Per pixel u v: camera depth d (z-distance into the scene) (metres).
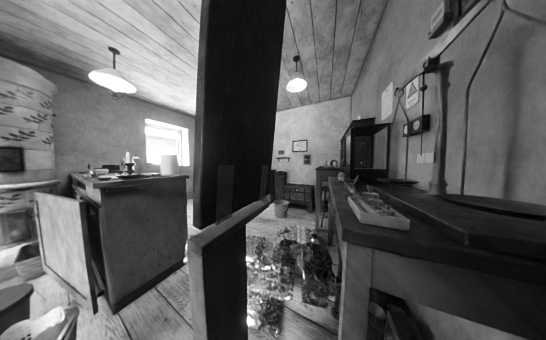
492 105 0.335
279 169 3.145
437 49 0.343
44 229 0.874
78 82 1.739
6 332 0.406
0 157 1.015
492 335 0.315
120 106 2.159
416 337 0.373
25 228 1.131
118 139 2.156
